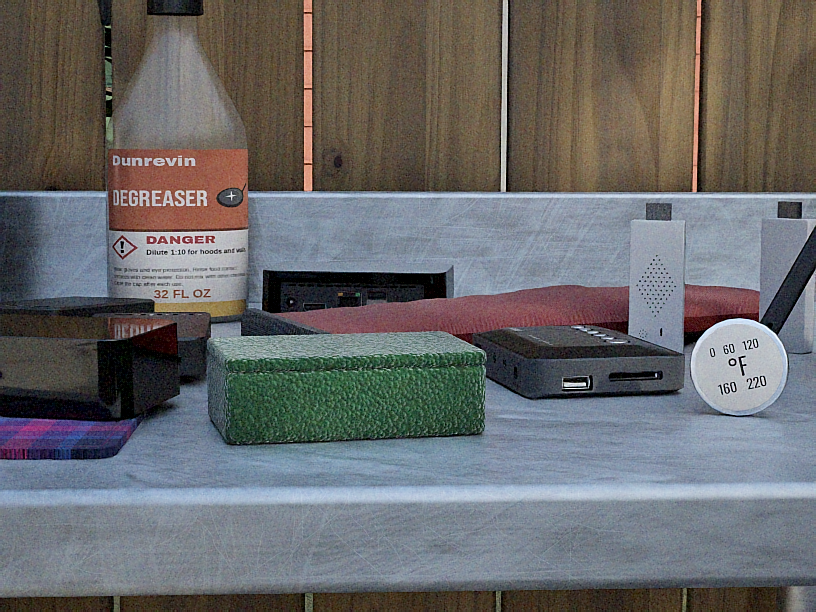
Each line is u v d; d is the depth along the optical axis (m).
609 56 1.195
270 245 1.160
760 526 0.586
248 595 1.222
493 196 1.168
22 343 0.681
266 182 1.188
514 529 0.580
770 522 0.587
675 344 0.895
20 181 1.176
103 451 0.623
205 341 0.798
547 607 1.238
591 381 0.773
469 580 0.582
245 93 1.180
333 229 1.162
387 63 1.184
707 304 0.960
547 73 1.193
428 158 1.194
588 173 1.203
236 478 0.590
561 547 0.582
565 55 1.192
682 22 1.195
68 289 1.154
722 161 1.209
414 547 0.579
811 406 0.747
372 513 0.576
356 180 1.192
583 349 0.775
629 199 1.174
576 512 0.581
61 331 0.699
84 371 0.676
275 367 0.648
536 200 1.170
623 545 0.584
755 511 0.586
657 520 0.584
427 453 0.636
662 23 1.194
